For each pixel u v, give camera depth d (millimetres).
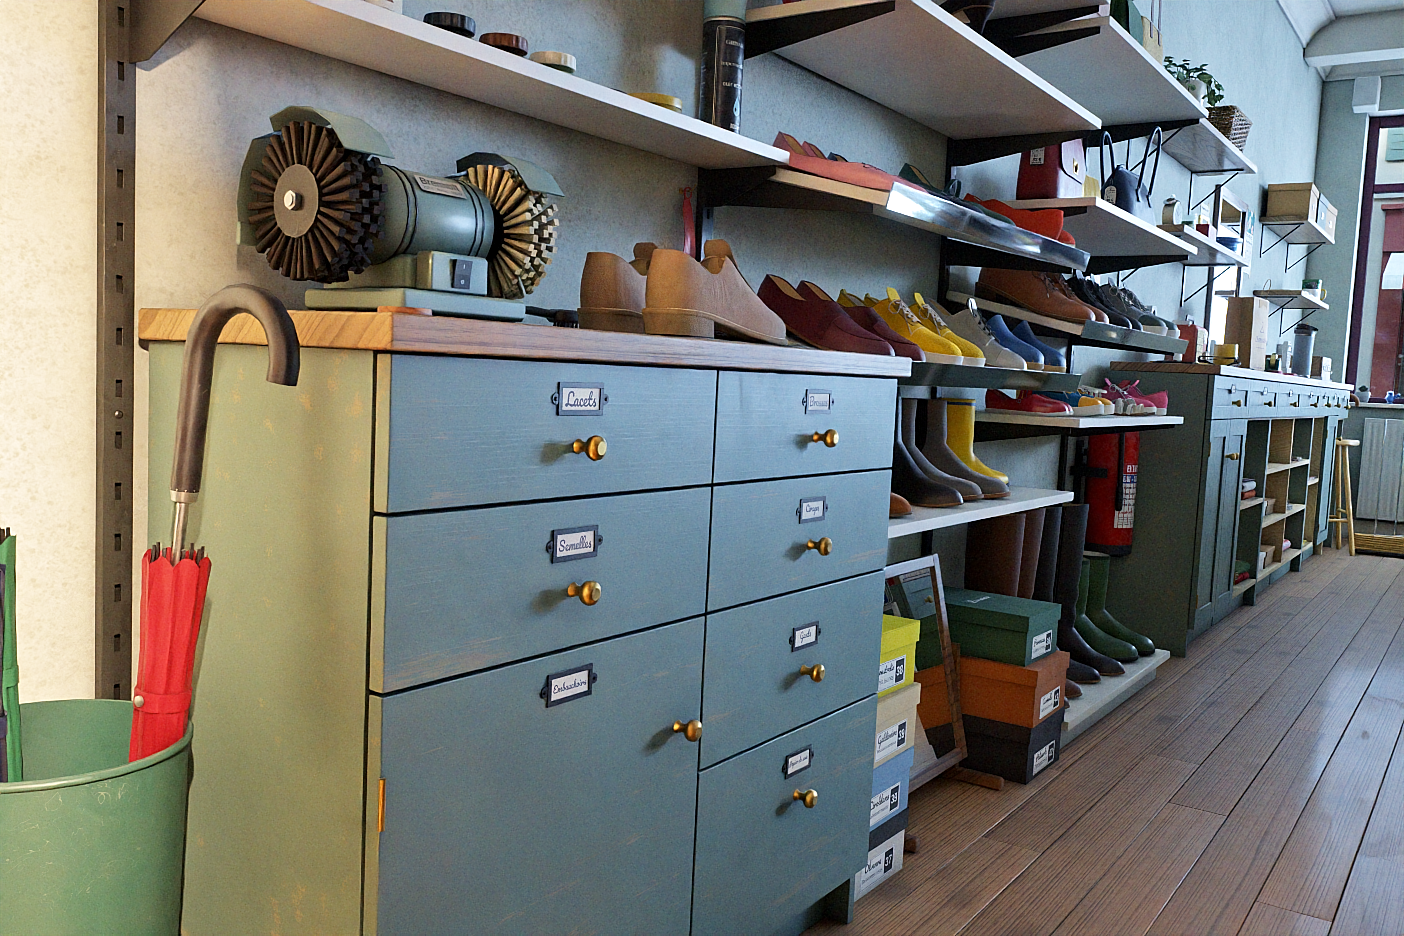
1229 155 4236
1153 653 3341
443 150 1454
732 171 1865
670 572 1277
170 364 1112
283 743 1035
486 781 1068
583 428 1137
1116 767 2572
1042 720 2466
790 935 1708
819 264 2249
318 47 1251
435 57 1269
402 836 990
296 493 1010
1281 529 5122
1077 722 2668
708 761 1373
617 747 1226
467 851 1055
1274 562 5125
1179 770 2570
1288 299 6003
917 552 2745
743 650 1416
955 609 2509
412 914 1007
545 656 1122
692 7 1847
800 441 1486
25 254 1061
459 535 1014
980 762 2481
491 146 1520
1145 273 4168
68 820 876
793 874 1572
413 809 997
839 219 2298
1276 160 6049
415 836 1002
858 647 1674
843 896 1772
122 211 1116
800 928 1732
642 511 1226
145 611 957
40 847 868
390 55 1270
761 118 2038
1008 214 2407
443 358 981
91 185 1104
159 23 1077
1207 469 3610
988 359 2311
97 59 1098
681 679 1313
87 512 1127
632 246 1776
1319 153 7105
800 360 1439
